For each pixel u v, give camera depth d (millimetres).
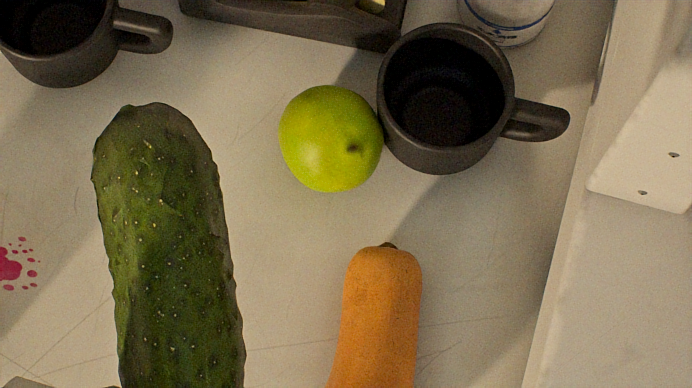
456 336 910
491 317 913
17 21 946
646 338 810
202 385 539
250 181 935
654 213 828
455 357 907
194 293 539
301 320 912
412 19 965
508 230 928
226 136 943
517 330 911
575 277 818
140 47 926
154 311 538
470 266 922
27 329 909
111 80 952
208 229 547
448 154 868
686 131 698
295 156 883
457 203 932
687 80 638
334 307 914
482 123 932
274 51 958
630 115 707
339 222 928
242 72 954
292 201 932
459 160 887
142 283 540
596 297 815
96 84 951
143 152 542
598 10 967
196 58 956
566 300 816
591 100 923
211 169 558
